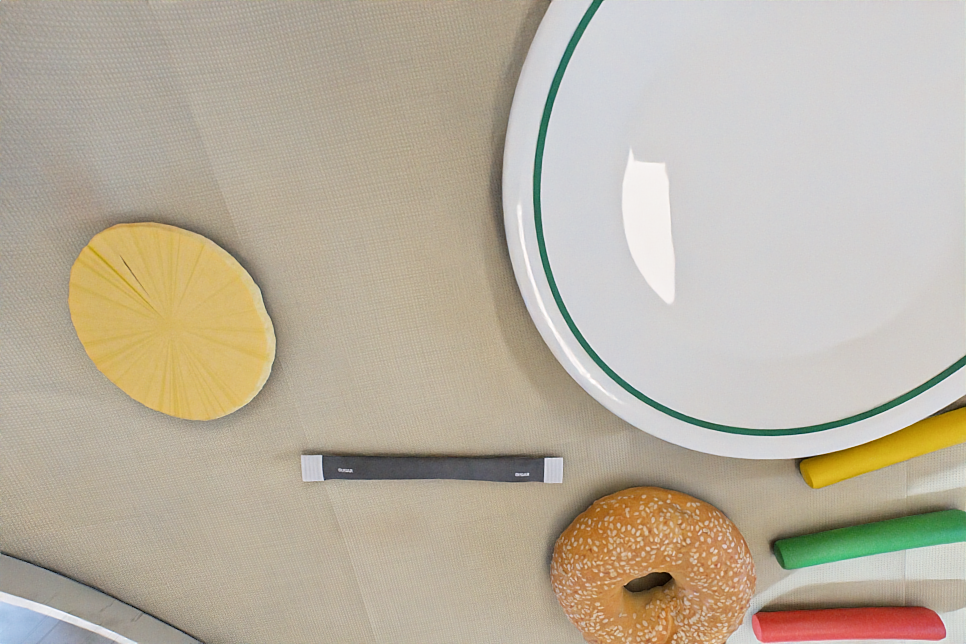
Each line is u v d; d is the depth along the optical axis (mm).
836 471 235
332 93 200
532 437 243
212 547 260
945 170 195
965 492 252
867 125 190
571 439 244
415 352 230
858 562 265
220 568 263
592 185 193
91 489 249
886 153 193
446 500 253
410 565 264
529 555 262
